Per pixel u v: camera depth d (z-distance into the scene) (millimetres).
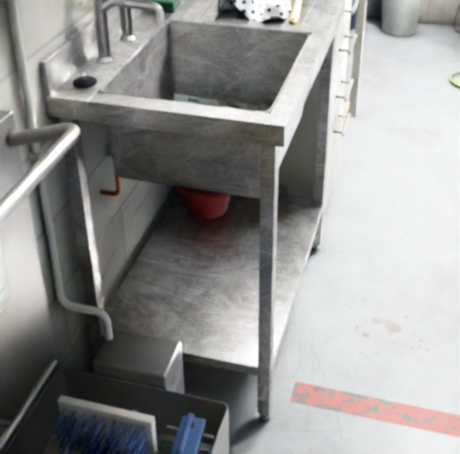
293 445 2049
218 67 2167
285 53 2091
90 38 1889
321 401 2176
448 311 2492
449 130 3540
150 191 2518
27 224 1674
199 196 2496
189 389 2219
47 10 1694
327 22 2108
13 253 1632
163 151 1786
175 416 1901
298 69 1841
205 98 2226
